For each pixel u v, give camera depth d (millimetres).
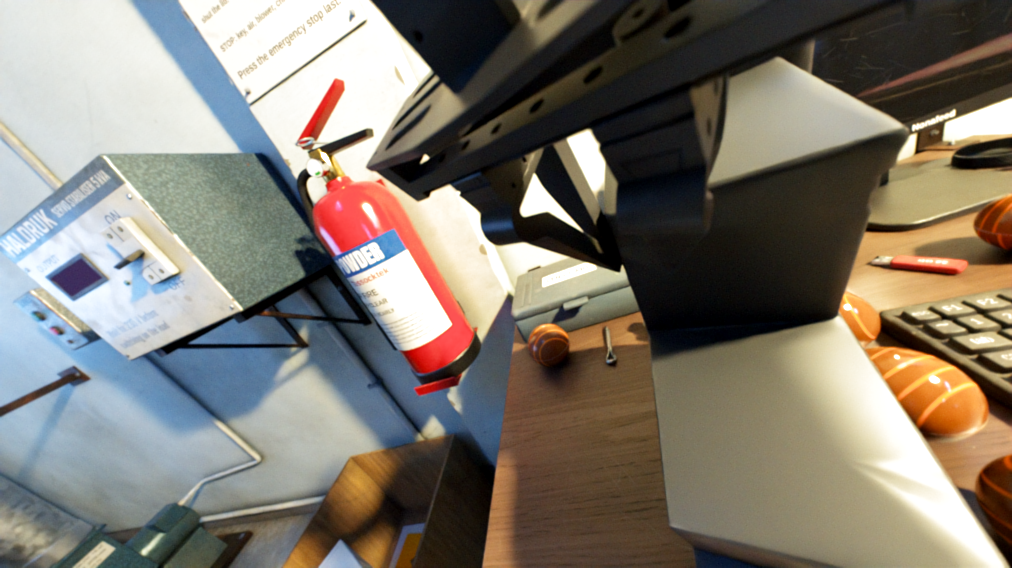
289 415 1018
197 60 558
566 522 234
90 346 966
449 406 912
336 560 433
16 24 564
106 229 425
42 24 559
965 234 314
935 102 338
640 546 202
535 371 411
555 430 313
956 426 165
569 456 281
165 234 432
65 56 580
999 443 176
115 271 474
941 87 333
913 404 172
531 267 675
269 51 467
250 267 517
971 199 339
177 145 636
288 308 806
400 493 1057
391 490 1054
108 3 532
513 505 262
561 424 316
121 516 1561
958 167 405
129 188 406
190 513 1226
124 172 404
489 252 604
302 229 644
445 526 722
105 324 532
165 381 971
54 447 1300
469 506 836
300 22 446
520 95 86
